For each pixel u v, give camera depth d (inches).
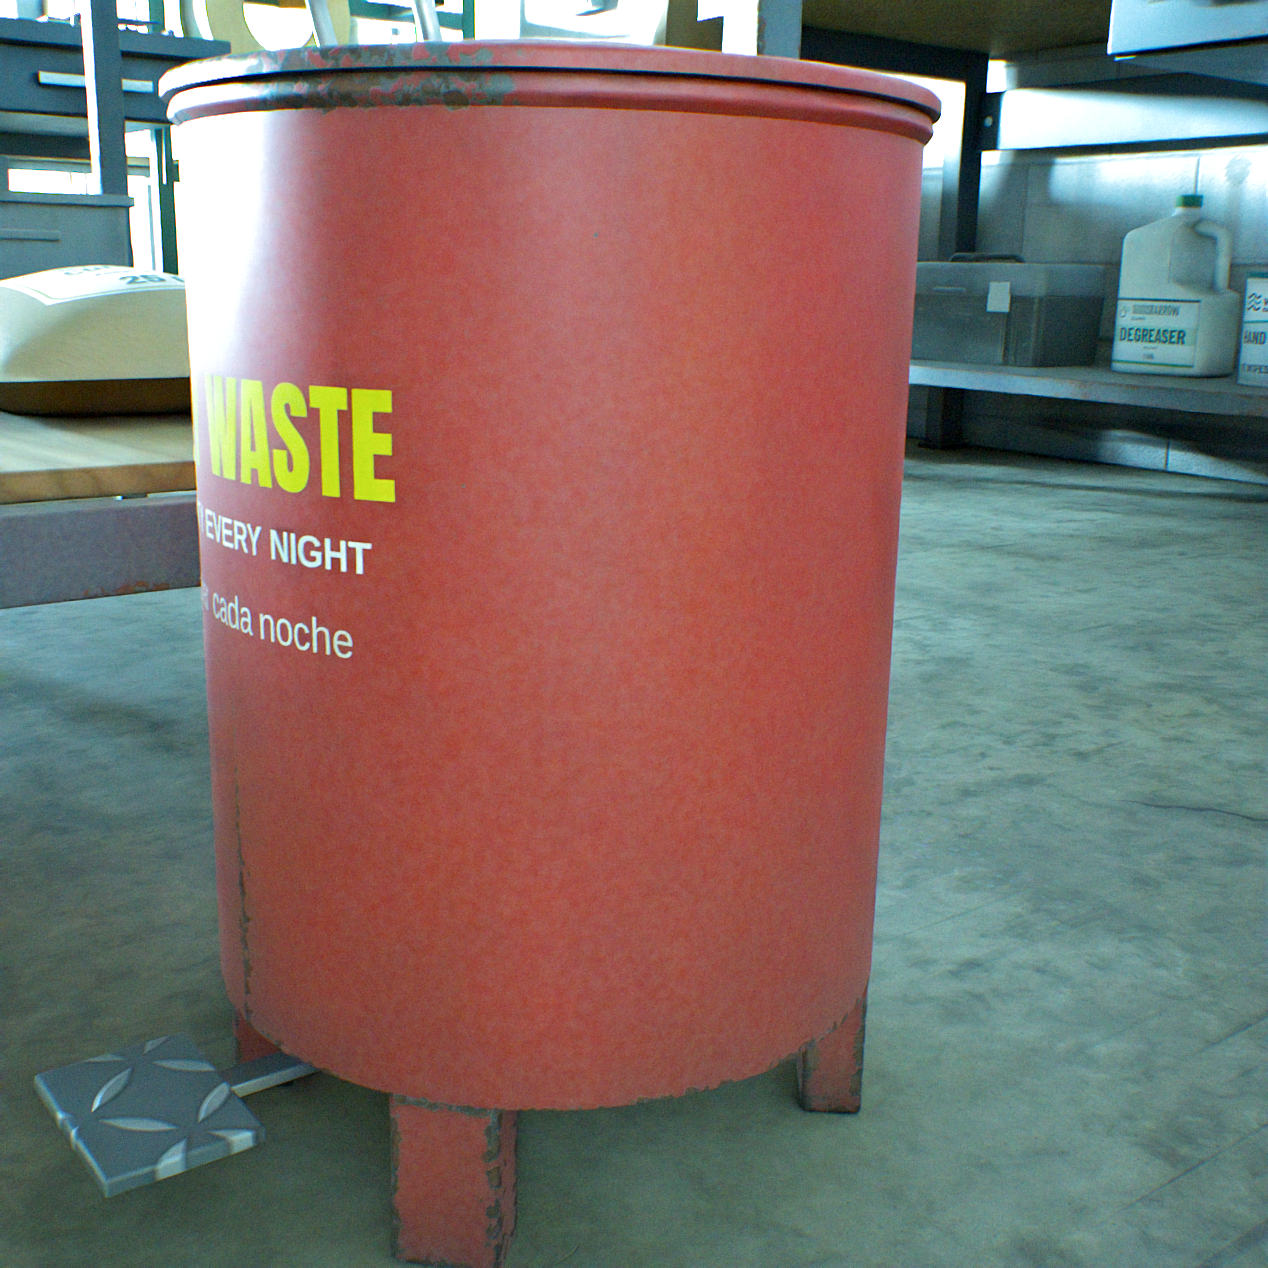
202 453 22.46
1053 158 120.89
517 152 18.37
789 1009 22.89
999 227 126.09
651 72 18.20
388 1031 21.73
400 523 19.79
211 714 24.02
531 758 20.30
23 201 61.26
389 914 21.26
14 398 39.98
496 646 19.92
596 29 167.08
